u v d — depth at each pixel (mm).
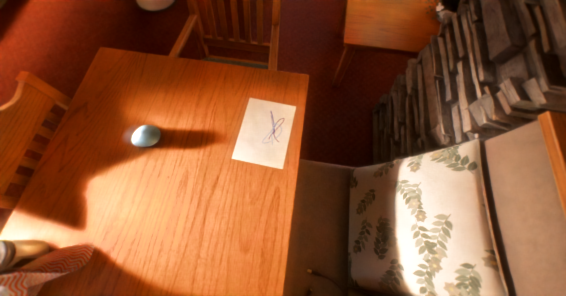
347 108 1621
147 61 824
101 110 754
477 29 758
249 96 779
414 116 1081
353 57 1777
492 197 623
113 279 587
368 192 840
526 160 563
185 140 721
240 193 666
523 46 625
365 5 1381
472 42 776
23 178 699
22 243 551
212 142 719
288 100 775
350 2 1388
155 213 644
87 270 593
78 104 761
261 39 1103
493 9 707
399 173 772
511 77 608
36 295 572
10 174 662
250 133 731
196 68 816
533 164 548
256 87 791
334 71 1730
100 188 666
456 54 863
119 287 581
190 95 777
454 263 582
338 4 1972
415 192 703
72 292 576
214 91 784
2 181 647
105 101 766
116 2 1951
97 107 758
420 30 1317
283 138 726
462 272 568
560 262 471
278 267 600
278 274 595
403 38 1295
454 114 836
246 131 733
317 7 1957
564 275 461
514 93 600
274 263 603
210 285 584
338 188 976
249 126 739
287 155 707
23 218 635
